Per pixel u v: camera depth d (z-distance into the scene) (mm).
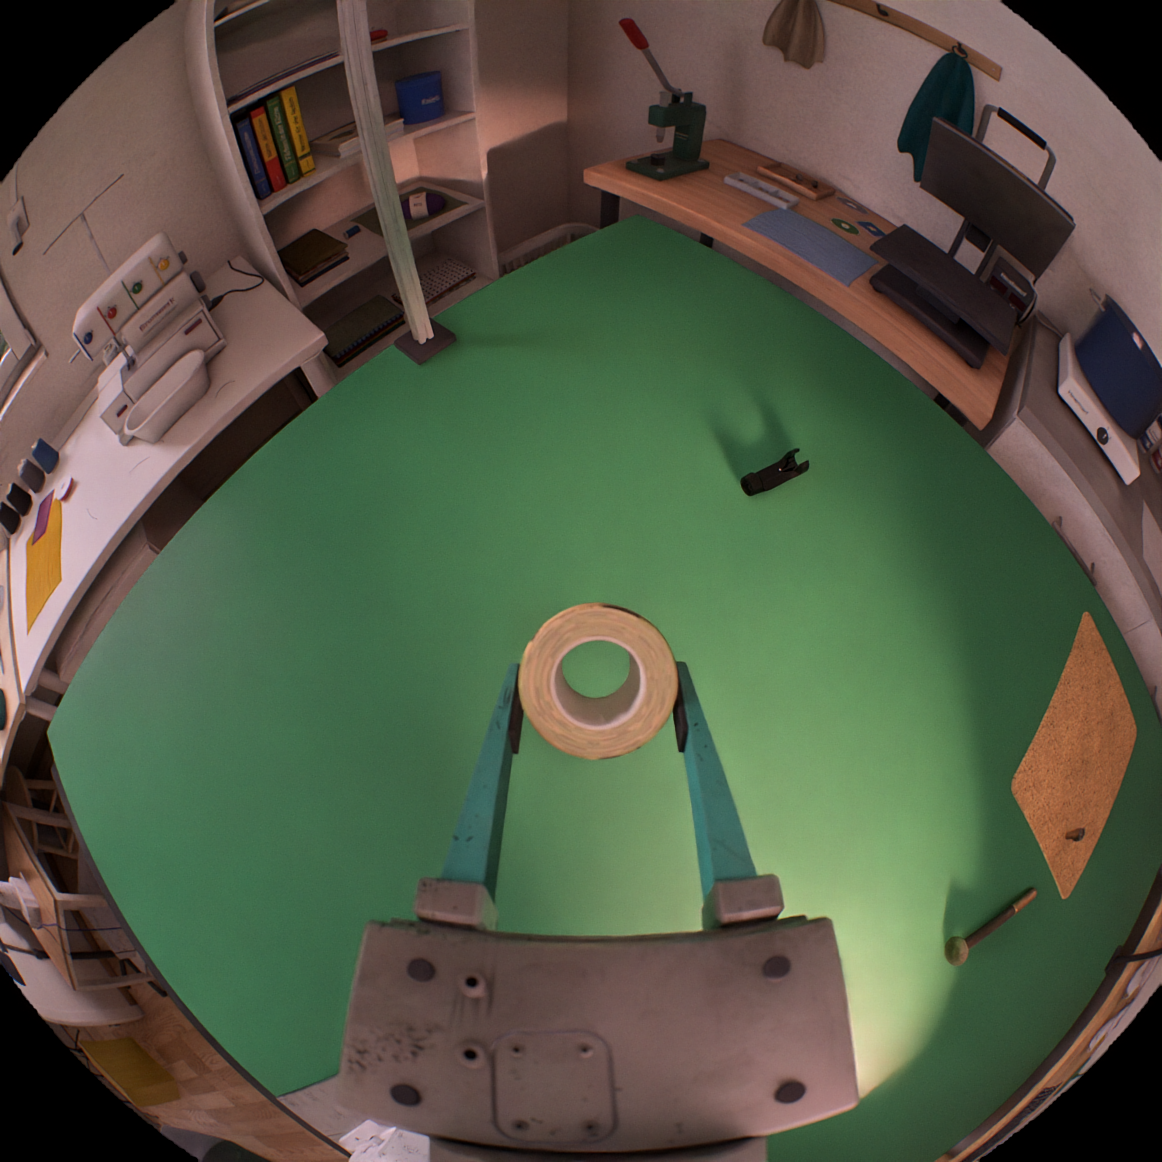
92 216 388
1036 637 449
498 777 136
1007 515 514
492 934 95
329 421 536
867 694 429
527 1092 54
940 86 402
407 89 656
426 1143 189
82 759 356
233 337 738
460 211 1022
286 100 462
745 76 774
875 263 765
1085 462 508
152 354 614
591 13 769
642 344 584
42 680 515
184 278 566
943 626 455
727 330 601
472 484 503
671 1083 55
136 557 678
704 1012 69
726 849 113
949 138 401
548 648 161
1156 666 470
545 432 529
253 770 387
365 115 267
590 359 571
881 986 308
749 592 466
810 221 810
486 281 1308
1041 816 358
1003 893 330
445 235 1288
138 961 649
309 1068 249
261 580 460
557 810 391
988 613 461
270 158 568
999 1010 247
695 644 447
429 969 77
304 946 322
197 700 407
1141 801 329
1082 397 502
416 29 562
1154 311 331
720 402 551
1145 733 377
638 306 613
